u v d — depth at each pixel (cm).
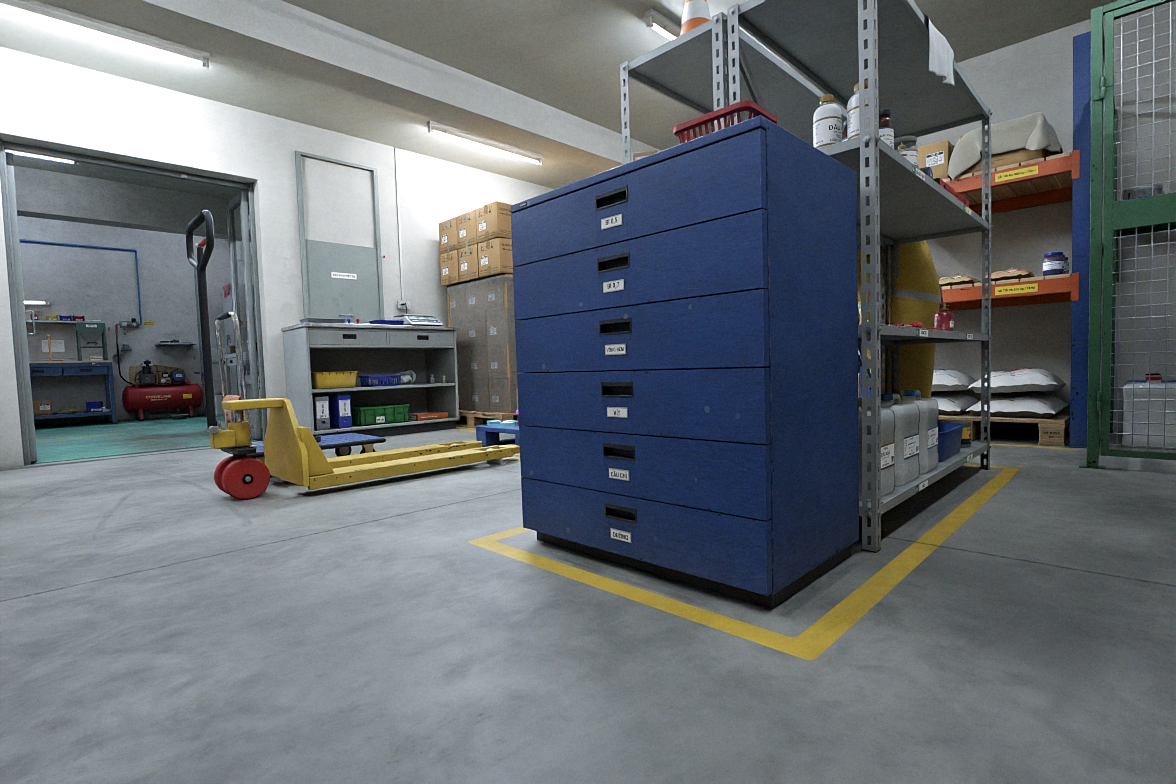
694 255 122.7
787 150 118.0
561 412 156.1
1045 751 73.4
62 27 328.1
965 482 232.5
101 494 263.4
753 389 114.9
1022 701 84.4
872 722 81.0
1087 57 294.3
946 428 240.3
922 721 80.7
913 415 181.6
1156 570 132.3
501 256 484.8
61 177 556.6
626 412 139.1
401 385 478.3
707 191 119.4
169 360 796.5
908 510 193.0
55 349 711.3
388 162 523.3
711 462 123.0
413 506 222.1
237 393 765.4
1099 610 113.1
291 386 452.0
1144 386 296.7
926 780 69.3
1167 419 291.4
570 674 96.7
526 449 167.9
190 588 141.3
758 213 111.7
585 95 438.7
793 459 122.3
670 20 345.4
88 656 107.2
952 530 169.1
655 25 337.5
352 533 186.8
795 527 123.6
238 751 78.8
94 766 76.1
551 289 155.8
